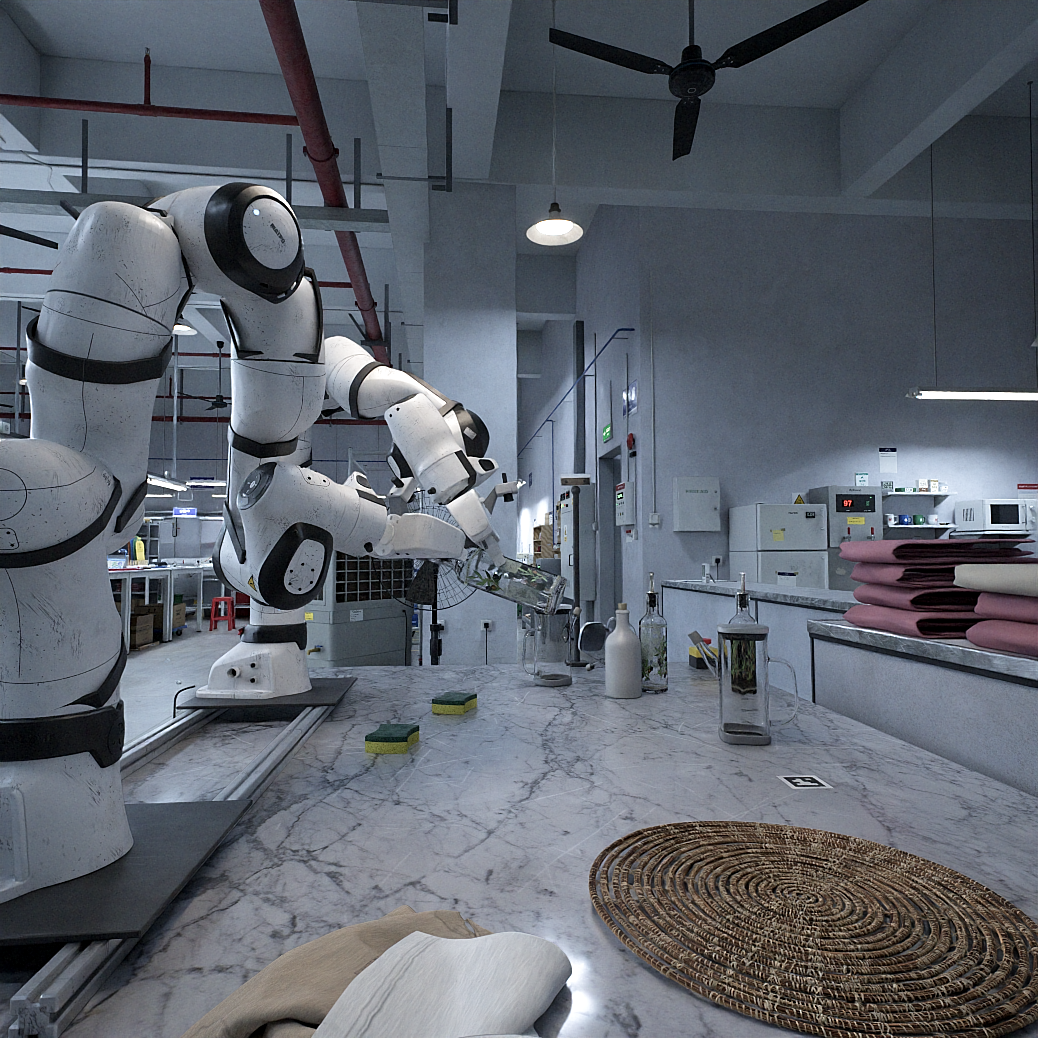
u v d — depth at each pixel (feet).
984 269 21.865
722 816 2.938
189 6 16.848
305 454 5.079
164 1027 1.659
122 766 3.463
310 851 2.606
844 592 9.810
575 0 16.617
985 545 21.414
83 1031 1.653
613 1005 1.721
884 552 4.693
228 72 18.979
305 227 18.465
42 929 1.860
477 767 3.607
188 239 2.468
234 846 2.659
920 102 17.262
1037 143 21.256
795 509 18.712
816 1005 1.691
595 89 19.715
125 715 16.039
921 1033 1.636
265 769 3.270
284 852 2.600
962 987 1.765
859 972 1.815
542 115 19.790
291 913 2.163
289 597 2.951
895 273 21.571
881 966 1.834
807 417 21.062
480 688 5.720
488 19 13.790
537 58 18.497
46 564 2.076
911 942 1.953
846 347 21.296
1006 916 2.158
